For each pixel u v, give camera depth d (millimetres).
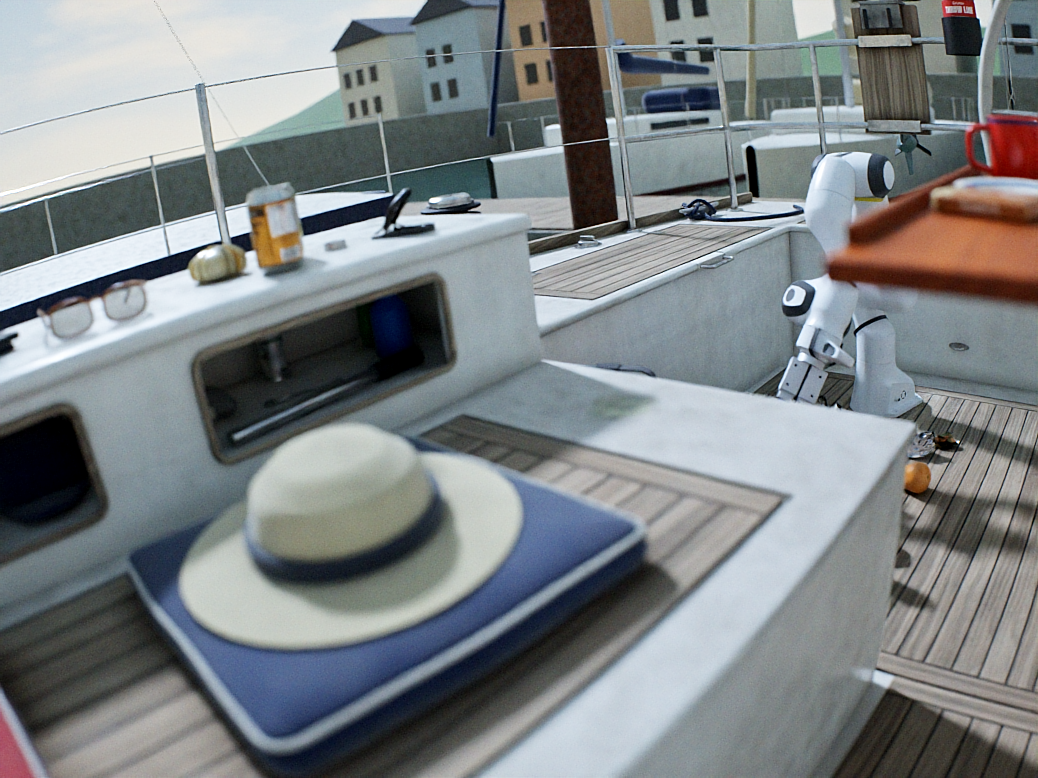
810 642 713
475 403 1158
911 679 977
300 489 629
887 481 822
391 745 510
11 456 881
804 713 760
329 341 1448
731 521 737
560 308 1623
